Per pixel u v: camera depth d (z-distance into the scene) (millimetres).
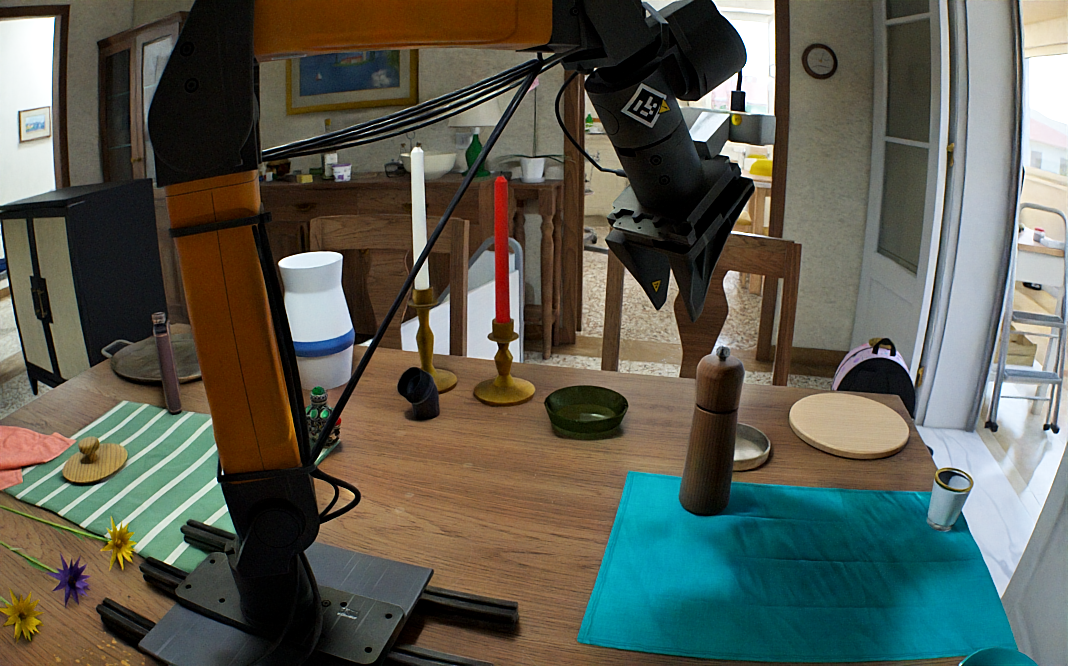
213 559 486
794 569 545
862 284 2745
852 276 2797
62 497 583
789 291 1244
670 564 567
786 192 2758
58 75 2769
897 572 519
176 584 468
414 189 853
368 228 1472
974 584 477
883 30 2288
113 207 2057
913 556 537
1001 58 1764
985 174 1934
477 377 981
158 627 404
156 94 276
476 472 726
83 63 2950
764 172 4045
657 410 876
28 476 610
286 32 306
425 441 792
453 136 3054
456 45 368
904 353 2321
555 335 3187
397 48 364
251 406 371
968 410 2231
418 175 847
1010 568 1414
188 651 387
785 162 2704
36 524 529
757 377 2840
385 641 421
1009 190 1920
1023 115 1807
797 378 2820
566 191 3000
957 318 2137
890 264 2452
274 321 356
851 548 564
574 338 3230
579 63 421
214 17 275
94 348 2048
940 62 1868
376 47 348
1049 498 1060
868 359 1883
